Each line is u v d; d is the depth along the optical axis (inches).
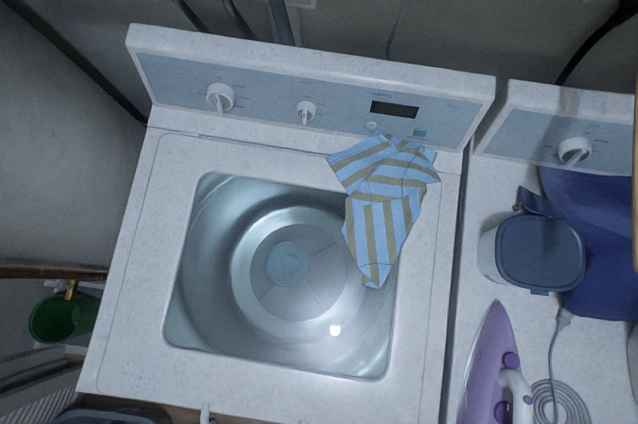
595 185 33.57
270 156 33.18
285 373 29.69
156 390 29.38
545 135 30.67
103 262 42.90
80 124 29.64
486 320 30.79
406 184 32.02
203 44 29.00
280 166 33.00
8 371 54.79
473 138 34.58
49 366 59.65
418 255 31.57
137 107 58.77
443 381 32.05
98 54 44.88
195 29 37.18
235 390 29.42
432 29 31.97
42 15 39.49
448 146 33.52
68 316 64.76
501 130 30.92
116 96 55.94
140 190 33.37
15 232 28.30
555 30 29.96
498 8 28.66
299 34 32.01
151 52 29.33
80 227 33.70
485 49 33.33
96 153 31.85
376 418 29.10
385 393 29.46
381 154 33.80
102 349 30.76
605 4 27.35
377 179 32.31
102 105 33.92
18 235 28.80
